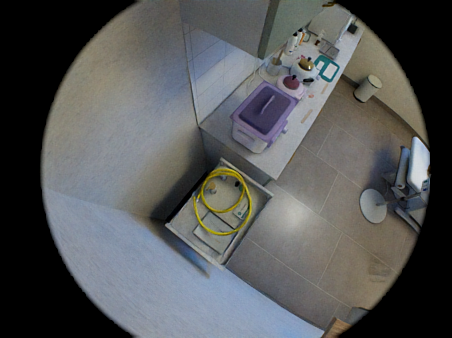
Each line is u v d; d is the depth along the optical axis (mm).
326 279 1550
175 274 571
